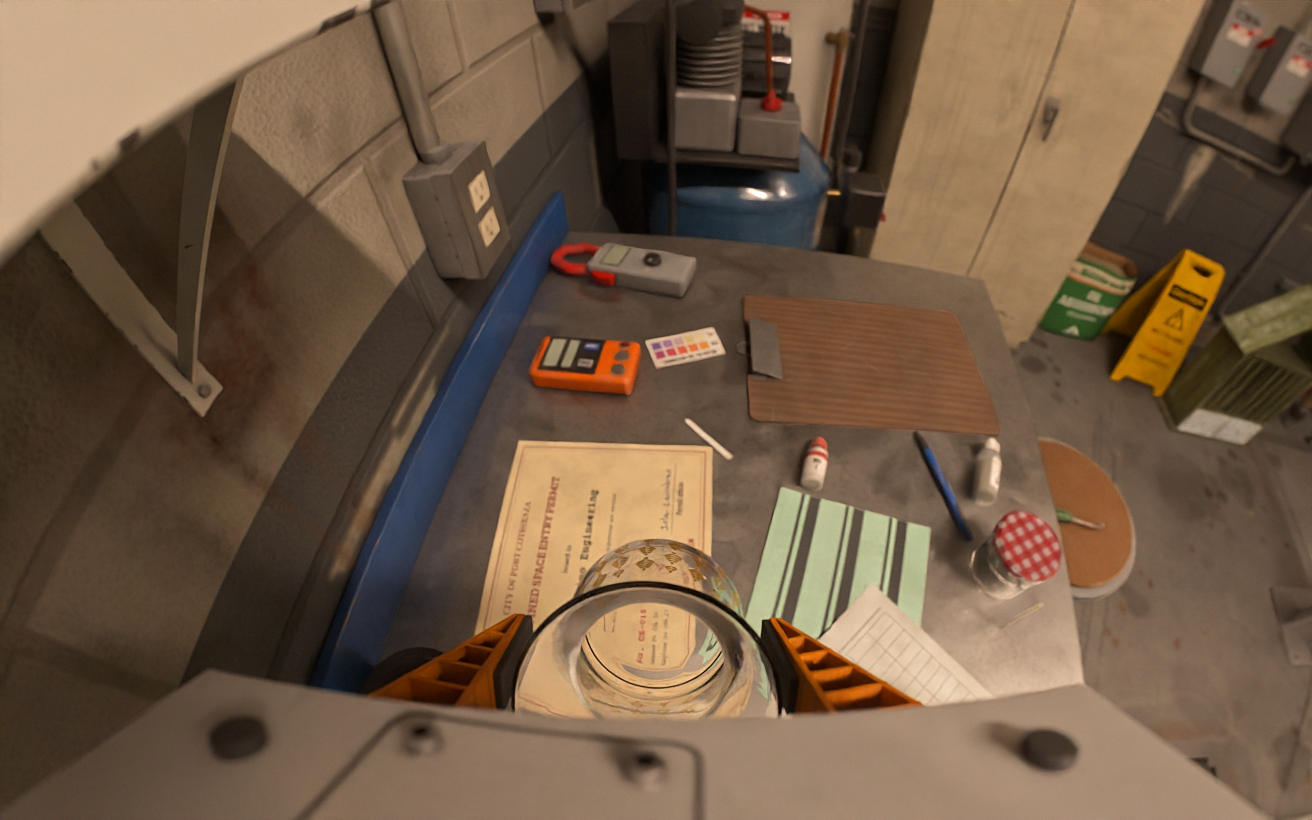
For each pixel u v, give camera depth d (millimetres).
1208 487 1507
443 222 438
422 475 501
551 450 573
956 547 494
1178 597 1293
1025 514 433
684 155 845
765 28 762
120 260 182
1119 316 1835
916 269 743
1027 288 1616
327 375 367
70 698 169
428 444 505
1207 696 1108
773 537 507
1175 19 736
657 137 850
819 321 671
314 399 356
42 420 155
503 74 523
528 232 698
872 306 688
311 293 332
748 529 516
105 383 188
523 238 686
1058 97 1049
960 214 1460
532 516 530
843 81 1510
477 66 466
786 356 636
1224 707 1078
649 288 706
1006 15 918
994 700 52
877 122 1568
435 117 425
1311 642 1096
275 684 51
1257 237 1380
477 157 427
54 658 162
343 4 51
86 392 178
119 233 177
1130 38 832
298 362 333
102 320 179
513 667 115
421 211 429
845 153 1024
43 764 147
